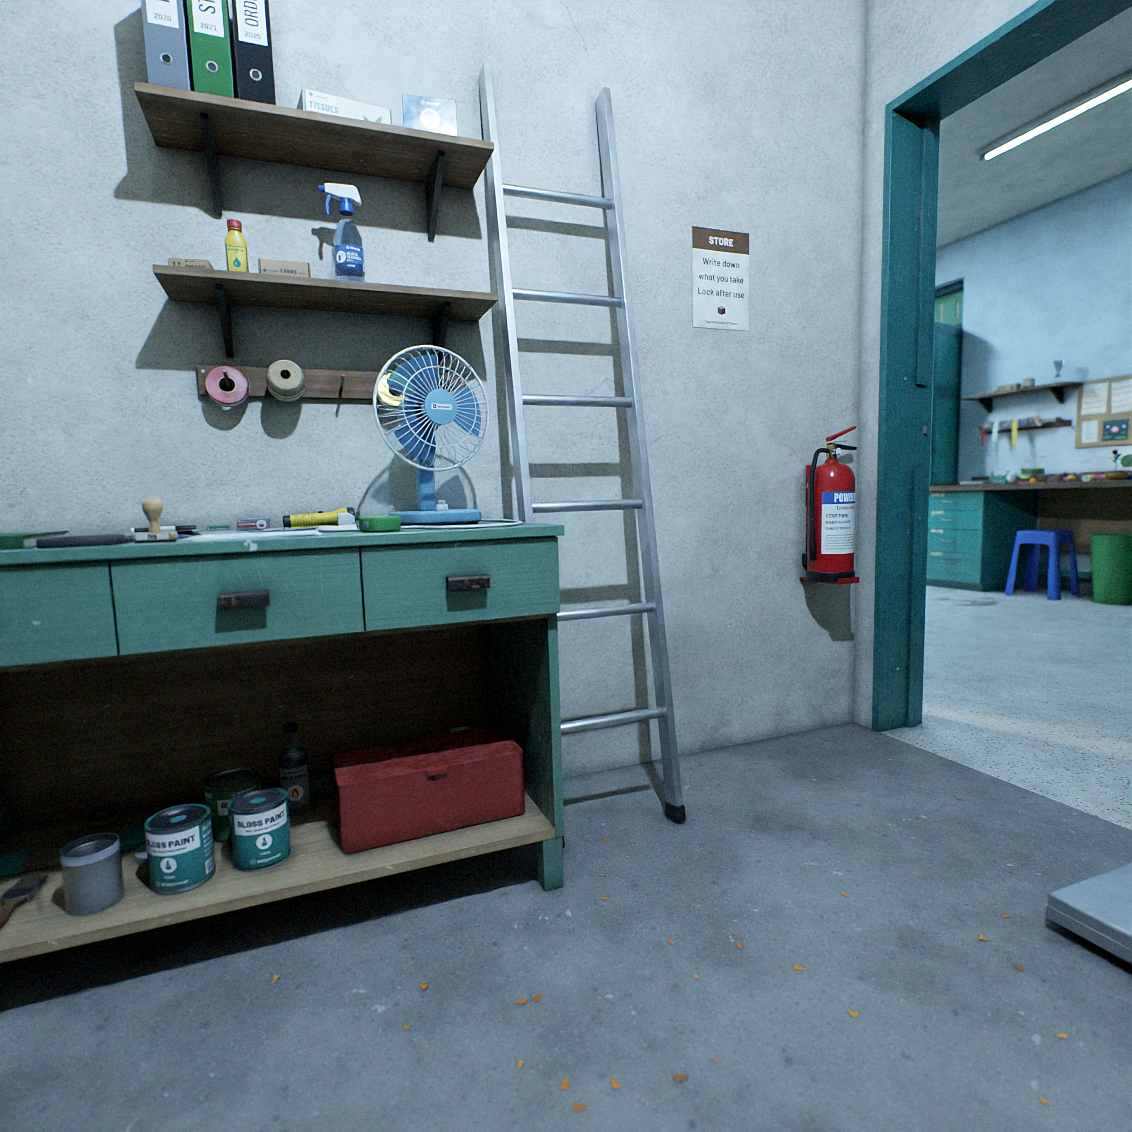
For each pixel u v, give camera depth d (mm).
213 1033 1091
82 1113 953
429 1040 1064
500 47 1782
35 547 1093
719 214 2067
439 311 1687
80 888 1178
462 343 1816
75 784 1571
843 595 2388
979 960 1205
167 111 1392
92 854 1182
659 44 1944
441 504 1563
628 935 1303
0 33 1407
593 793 1933
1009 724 2385
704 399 2107
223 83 1377
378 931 1339
